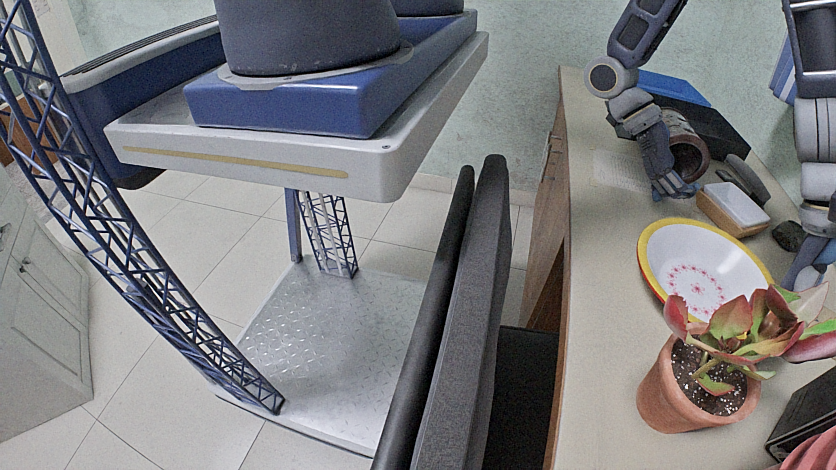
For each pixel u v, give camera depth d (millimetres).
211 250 1521
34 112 284
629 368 339
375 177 231
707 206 522
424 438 185
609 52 448
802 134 205
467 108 1473
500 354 673
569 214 538
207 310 1268
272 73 216
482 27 1208
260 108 227
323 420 813
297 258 1202
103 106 285
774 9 598
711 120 830
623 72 445
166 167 291
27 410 745
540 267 929
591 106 886
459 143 1609
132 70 303
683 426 244
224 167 267
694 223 449
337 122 219
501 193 356
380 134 231
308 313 1066
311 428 796
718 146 666
